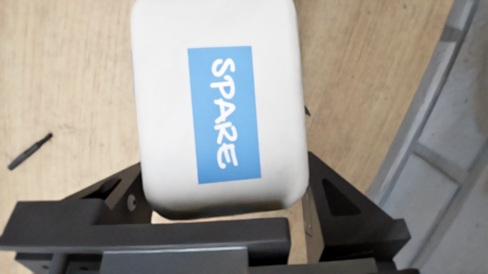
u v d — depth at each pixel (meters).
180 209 0.106
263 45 0.109
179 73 0.105
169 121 0.105
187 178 0.106
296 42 0.112
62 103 0.220
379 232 0.101
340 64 0.243
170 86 0.105
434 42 0.248
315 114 0.258
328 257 0.107
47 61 0.207
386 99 0.263
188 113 0.106
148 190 0.106
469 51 0.238
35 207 0.085
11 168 0.226
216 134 0.107
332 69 0.244
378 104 0.264
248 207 0.110
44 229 0.080
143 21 0.103
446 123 0.251
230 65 0.107
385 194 0.313
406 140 0.295
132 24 0.104
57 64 0.209
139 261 0.076
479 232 0.200
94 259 0.084
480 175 0.214
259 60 0.109
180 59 0.105
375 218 0.105
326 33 0.231
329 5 0.223
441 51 0.269
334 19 0.228
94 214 0.083
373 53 0.244
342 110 0.260
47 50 0.204
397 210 0.286
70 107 0.223
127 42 0.211
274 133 0.111
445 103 0.256
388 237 0.100
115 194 0.102
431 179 0.254
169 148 0.105
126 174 0.118
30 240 0.078
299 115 0.112
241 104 0.108
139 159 0.249
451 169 0.241
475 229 0.203
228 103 0.107
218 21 0.106
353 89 0.254
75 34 0.203
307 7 0.221
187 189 0.106
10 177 0.236
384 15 0.232
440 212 0.238
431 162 0.264
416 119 0.287
